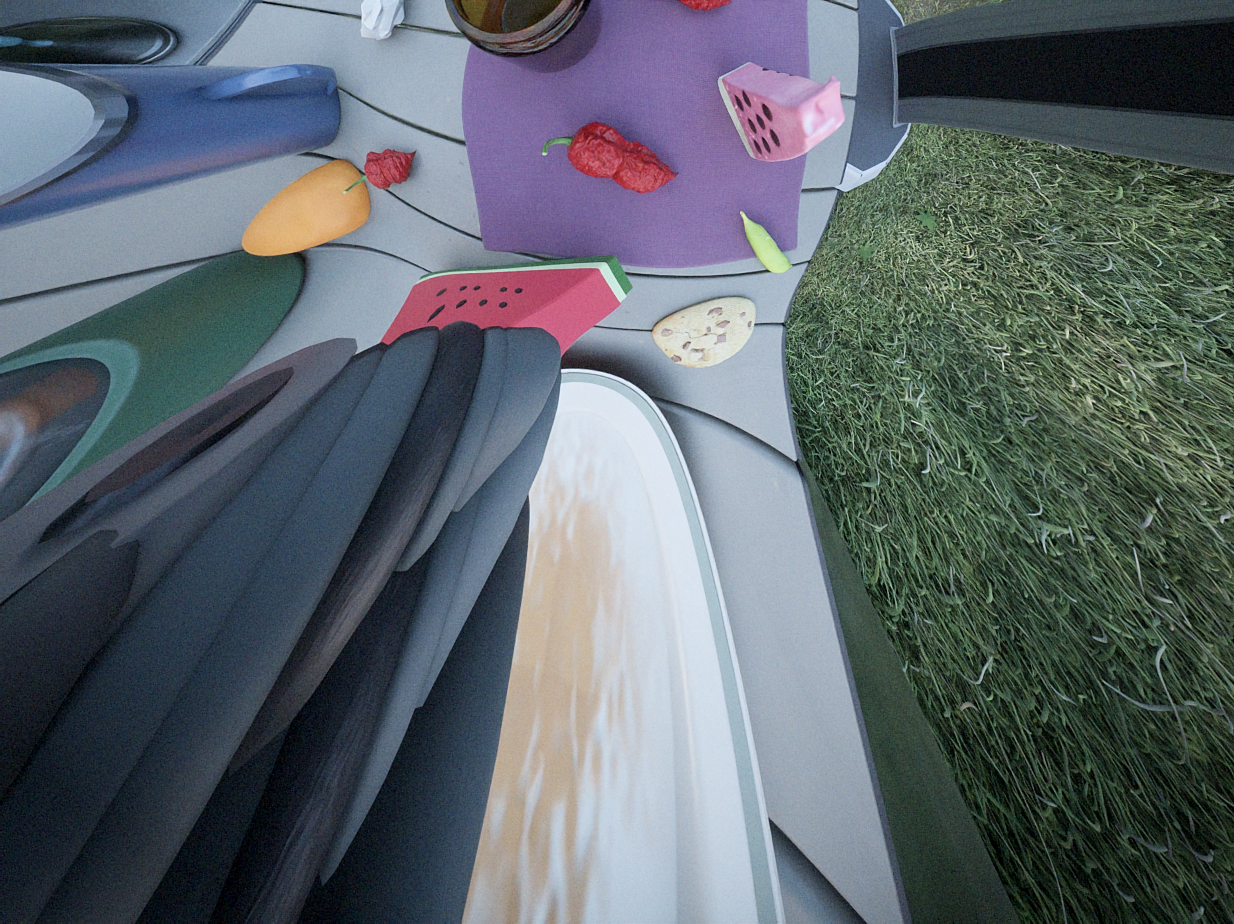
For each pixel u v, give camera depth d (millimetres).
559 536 176
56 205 146
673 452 168
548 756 172
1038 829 724
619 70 229
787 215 214
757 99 167
